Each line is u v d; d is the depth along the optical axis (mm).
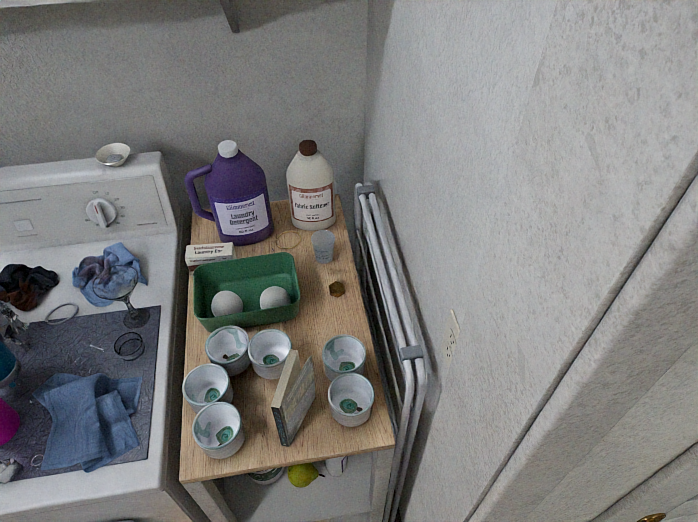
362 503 1257
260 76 1243
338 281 1187
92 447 891
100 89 1200
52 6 1052
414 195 955
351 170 1512
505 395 394
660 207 204
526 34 467
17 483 880
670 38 188
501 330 385
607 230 240
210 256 1151
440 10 686
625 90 215
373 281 1616
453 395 539
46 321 1085
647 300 230
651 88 200
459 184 700
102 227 1190
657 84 197
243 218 1186
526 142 308
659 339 262
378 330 1645
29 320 1098
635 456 481
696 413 413
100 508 918
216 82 1235
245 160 1106
